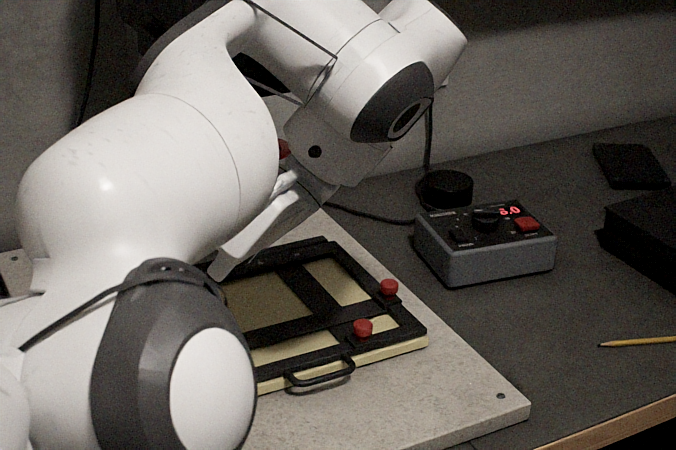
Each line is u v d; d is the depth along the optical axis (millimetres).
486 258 1344
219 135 618
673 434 1356
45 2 1277
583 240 1482
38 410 516
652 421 1165
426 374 1151
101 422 496
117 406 492
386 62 811
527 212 1428
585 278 1389
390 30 834
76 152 564
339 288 1274
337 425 1069
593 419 1124
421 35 858
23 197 570
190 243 597
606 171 1668
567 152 1754
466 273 1344
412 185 1623
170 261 545
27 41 1289
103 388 495
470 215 1415
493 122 1722
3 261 1338
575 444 1109
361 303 1232
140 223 563
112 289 521
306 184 991
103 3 1315
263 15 807
